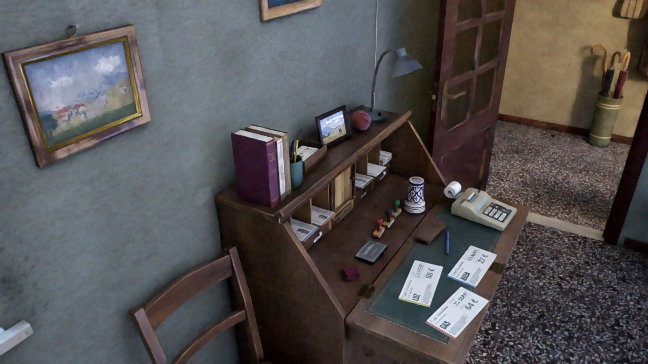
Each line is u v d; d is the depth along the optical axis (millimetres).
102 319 1223
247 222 1453
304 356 1598
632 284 2621
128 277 1268
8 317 998
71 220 1079
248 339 1620
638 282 2634
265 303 1586
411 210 1896
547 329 2346
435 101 2316
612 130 4176
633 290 2577
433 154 2455
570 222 3184
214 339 1677
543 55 4375
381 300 1472
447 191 1928
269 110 1632
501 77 2845
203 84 1336
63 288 1101
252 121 1567
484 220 1812
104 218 1157
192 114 1328
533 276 2705
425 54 2818
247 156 1366
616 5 3899
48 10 919
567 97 4418
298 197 1414
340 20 1890
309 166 1598
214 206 1506
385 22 2246
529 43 4395
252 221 1438
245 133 1364
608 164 3940
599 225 3145
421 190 1869
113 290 1233
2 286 971
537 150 4198
